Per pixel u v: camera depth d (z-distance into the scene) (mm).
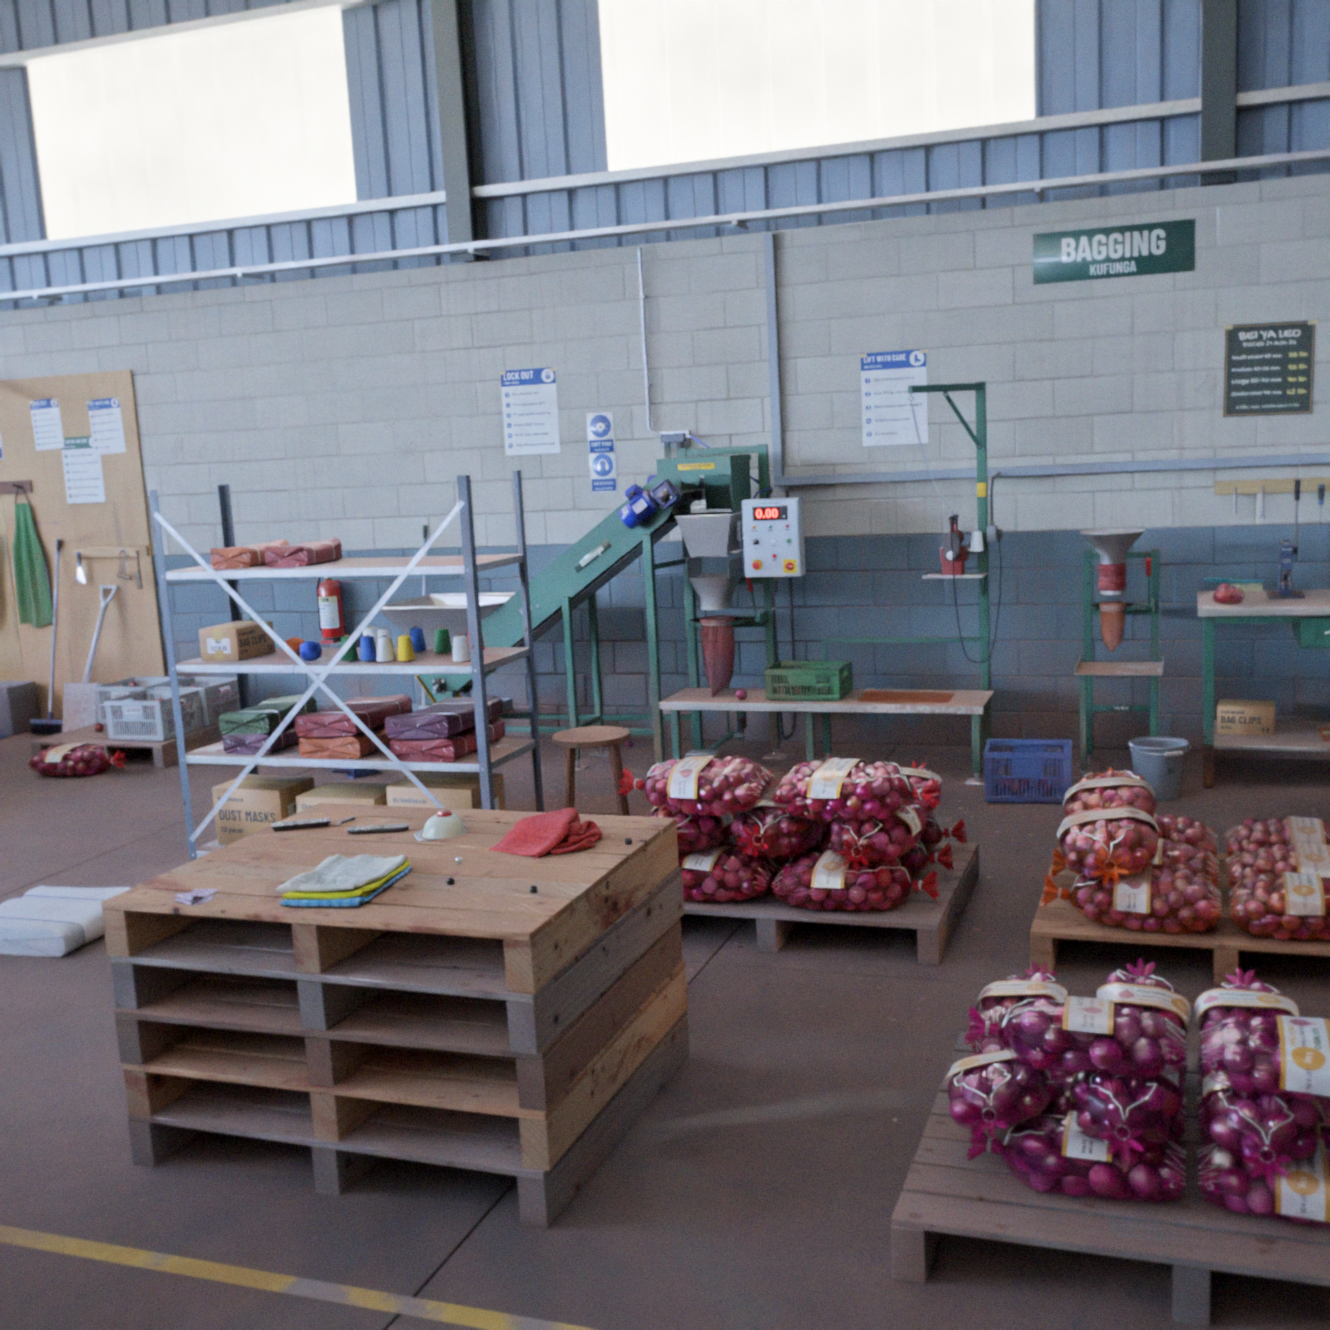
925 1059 4164
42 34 9567
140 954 3690
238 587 6649
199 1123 3691
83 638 10133
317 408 9207
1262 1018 3013
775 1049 4286
